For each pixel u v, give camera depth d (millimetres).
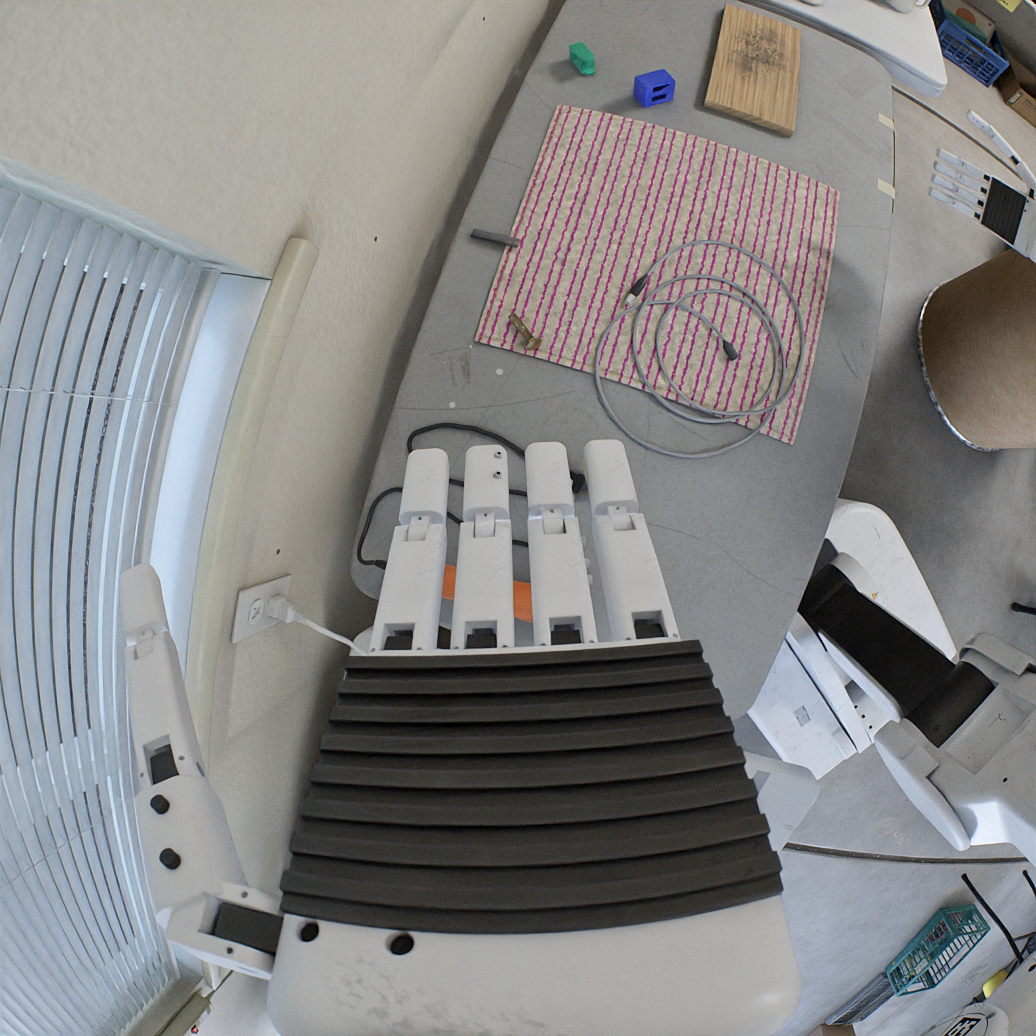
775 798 640
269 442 522
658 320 606
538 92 595
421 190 602
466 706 92
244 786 678
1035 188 248
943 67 425
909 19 413
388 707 90
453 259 645
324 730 984
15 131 115
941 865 1252
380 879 61
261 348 423
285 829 898
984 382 889
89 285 265
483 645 121
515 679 95
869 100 492
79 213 242
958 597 1200
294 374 520
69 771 347
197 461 446
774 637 622
